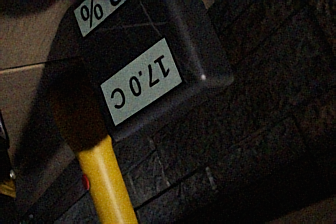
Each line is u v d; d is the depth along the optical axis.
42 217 0.946
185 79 0.271
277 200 0.417
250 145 0.435
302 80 0.375
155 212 0.587
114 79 0.302
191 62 0.269
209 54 0.275
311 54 0.363
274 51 0.392
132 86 0.293
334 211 0.315
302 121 0.380
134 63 0.292
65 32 0.364
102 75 0.310
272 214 0.426
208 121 0.477
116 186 0.422
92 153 0.427
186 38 0.272
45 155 0.643
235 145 0.453
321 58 0.357
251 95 0.423
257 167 0.432
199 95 0.277
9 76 0.397
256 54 0.409
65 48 0.387
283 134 0.400
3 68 0.381
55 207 0.877
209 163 0.490
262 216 0.436
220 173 0.476
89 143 0.428
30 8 0.318
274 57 0.394
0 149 0.306
